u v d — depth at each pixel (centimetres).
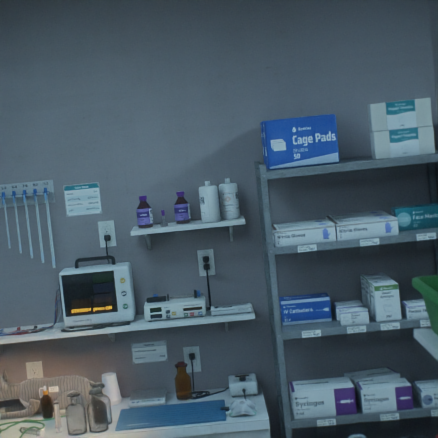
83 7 454.7
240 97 455.9
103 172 460.2
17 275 464.9
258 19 453.1
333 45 453.1
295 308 432.1
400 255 459.5
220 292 463.0
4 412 460.5
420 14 451.1
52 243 459.1
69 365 467.5
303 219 459.4
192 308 442.1
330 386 426.8
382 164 412.9
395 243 459.2
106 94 457.4
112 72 456.6
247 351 464.8
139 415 432.1
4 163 461.1
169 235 461.6
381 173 456.9
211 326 464.3
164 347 465.4
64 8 455.0
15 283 465.2
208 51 454.7
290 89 455.1
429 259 459.3
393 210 430.7
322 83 454.5
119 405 454.8
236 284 462.5
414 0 450.7
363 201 458.1
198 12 453.5
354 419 421.4
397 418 420.5
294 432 467.1
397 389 422.0
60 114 458.7
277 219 459.7
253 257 461.4
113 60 456.2
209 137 457.7
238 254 461.4
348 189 457.8
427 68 452.8
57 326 456.9
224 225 438.5
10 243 463.8
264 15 452.9
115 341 465.4
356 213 451.9
